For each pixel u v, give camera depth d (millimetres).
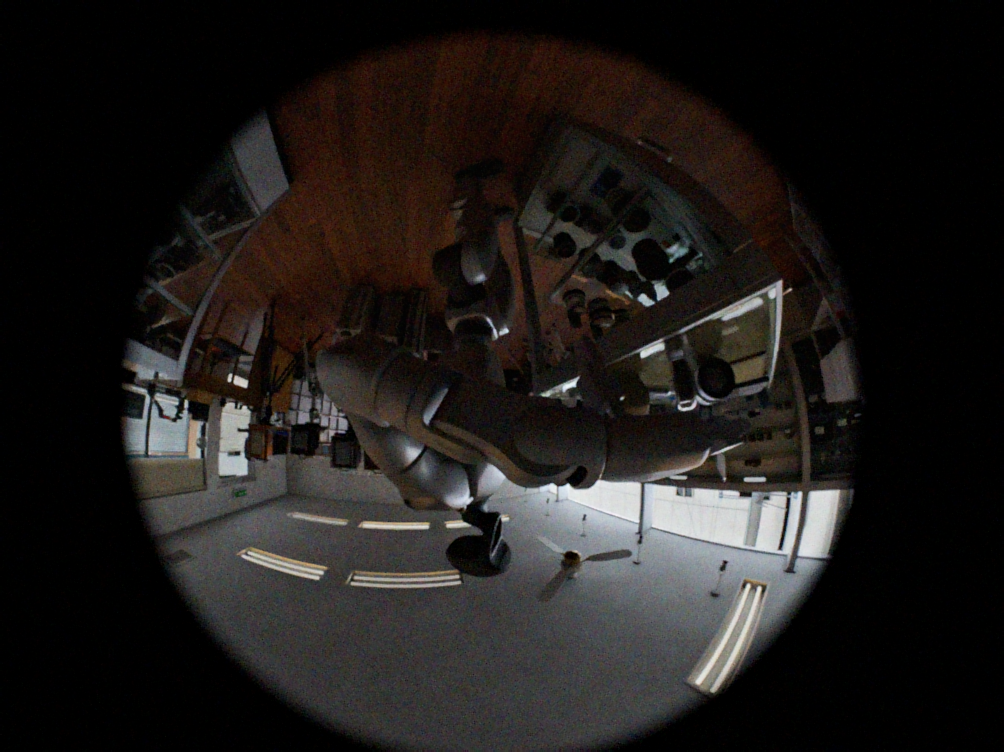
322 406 2219
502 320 524
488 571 281
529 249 904
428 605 1087
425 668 478
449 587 1367
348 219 571
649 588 943
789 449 539
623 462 96
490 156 413
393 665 445
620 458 96
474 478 275
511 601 1185
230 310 719
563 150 276
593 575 1374
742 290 71
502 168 456
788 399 592
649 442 90
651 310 170
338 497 3263
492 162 430
